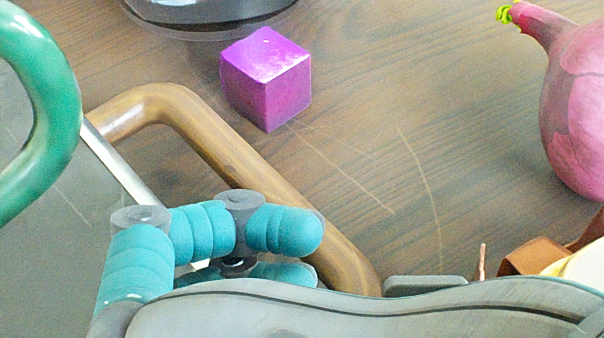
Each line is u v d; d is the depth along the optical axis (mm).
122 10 424
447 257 316
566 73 301
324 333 140
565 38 324
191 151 357
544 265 268
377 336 137
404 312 139
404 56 394
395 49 398
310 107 373
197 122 308
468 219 328
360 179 344
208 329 149
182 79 388
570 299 129
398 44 400
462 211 331
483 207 332
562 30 333
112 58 399
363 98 376
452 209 332
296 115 370
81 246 265
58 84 206
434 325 133
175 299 157
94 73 392
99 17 421
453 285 150
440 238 322
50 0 431
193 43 405
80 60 399
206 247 207
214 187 343
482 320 130
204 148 304
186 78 388
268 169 292
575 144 298
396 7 420
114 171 291
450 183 341
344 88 381
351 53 397
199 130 307
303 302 147
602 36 296
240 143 301
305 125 365
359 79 384
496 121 364
